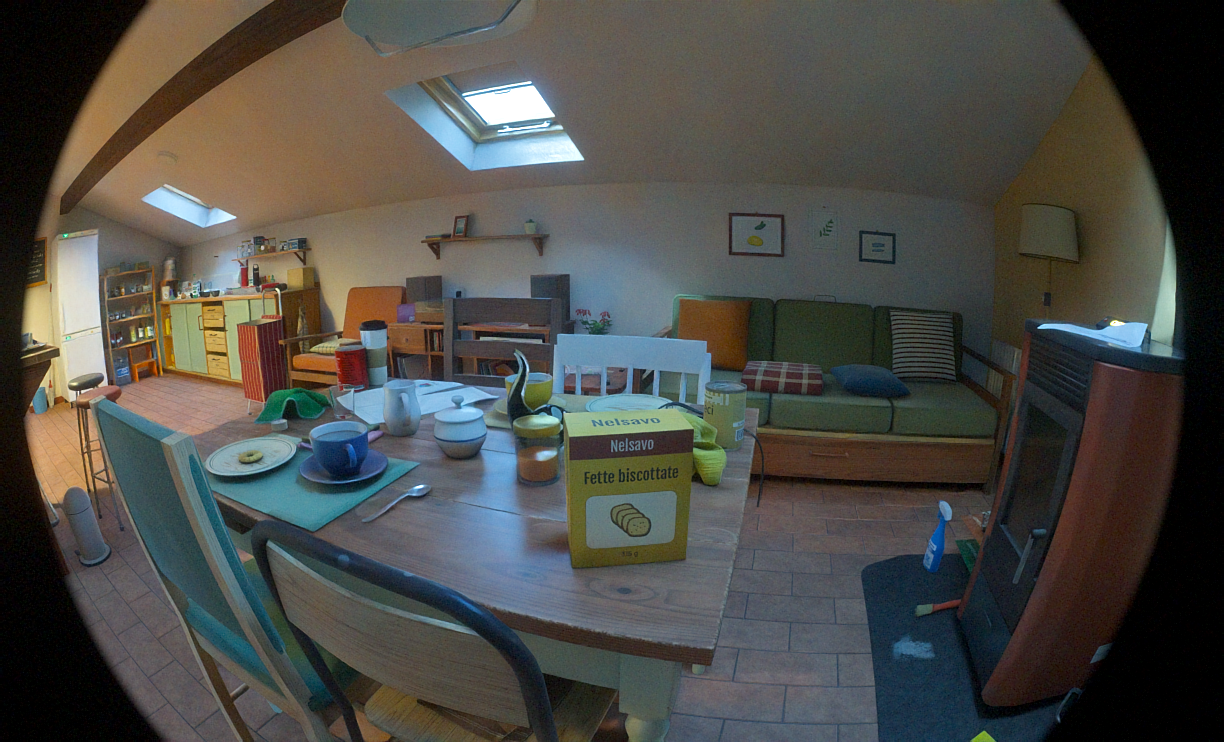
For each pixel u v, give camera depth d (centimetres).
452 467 85.0
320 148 292.1
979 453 208.2
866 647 127.0
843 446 230.4
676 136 266.4
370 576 39.9
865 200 285.5
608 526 56.4
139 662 87.4
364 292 385.2
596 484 55.3
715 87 217.8
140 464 49.3
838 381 253.8
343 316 421.2
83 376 185.9
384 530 63.1
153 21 129.7
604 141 280.3
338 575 64.8
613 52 201.6
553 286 326.7
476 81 272.2
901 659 117.4
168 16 131.6
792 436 237.2
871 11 144.1
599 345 135.1
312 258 422.4
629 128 264.1
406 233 385.6
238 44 158.8
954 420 210.9
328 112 249.7
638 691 51.2
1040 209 152.8
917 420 217.2
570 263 350.7
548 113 306.0
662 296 336.7
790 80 201.3
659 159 293.9
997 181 228.4
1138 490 61.3
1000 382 239.5
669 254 330.0
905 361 261.1
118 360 413.3
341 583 65.0
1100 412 66.5
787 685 117.8
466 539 62.6
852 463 230.3
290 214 408.3
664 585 53.5
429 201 374.3
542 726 40.5
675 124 254.8
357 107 247.4
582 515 55.8
